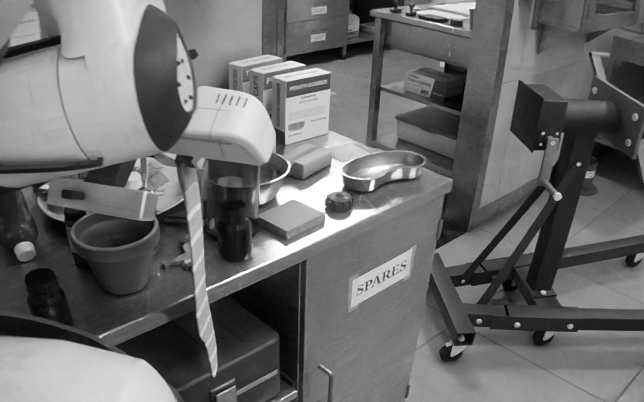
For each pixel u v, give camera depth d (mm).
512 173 2606
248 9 1305
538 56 2335
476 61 2190
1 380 247
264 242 909
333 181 1101
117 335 721
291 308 1022
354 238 1004
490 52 2130
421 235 1156
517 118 1664
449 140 2698
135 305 759
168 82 360
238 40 1326
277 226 923
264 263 860
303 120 1245
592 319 1794
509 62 2190
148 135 364
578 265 2315
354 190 1064
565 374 1758
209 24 1254
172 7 1174
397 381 1388
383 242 1072
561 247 1835
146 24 369
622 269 2291
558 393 1684
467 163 2398
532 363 1807
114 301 764
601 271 2278
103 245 799
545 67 2419
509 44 2137
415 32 2519
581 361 1810
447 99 2622
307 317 1010
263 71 1226
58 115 345
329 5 4583
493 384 1726
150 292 786
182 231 928
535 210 2722
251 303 1121
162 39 368
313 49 4677
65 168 366
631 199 2861
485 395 1685
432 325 1977
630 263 2306
